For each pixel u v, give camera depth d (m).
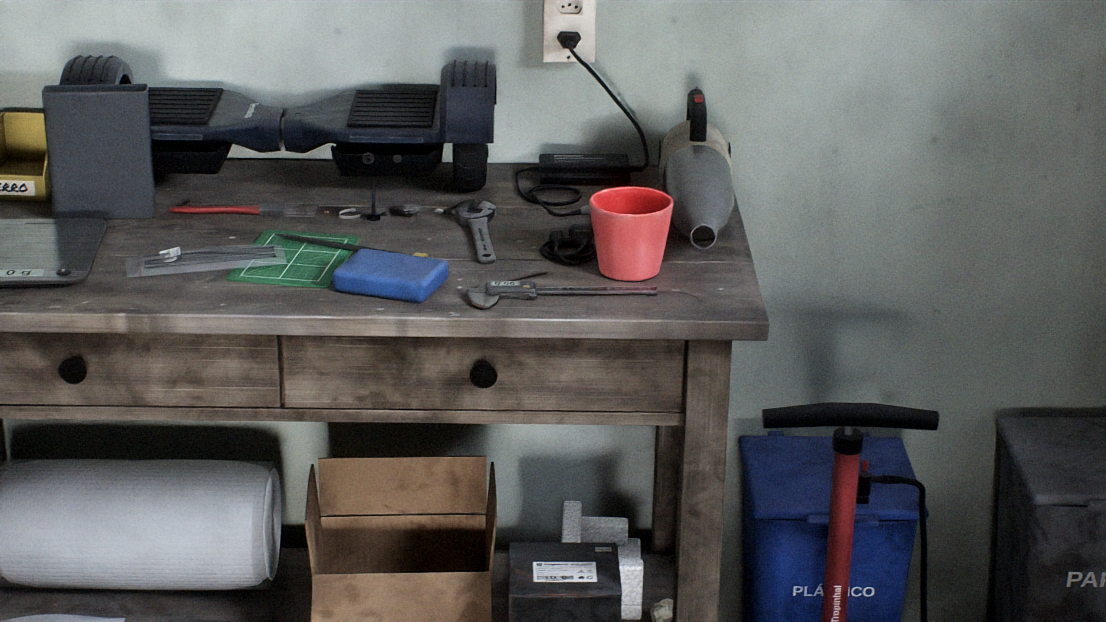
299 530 3.204
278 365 2.488
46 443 3.140
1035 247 3.024
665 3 2.873
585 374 2.495
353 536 2.963
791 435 3.144
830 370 3.101
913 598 3.261
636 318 2.421
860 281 3.043
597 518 3.067
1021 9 2.880
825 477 2.930
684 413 2.514
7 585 2.979
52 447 3.143
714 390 2.496
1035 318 3.069
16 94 2.919
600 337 2.424
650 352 2.484
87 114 2.643
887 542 2.870
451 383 2.498
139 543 2.873
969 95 2.930
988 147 2.961
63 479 2.902
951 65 2.912
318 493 3.178
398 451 3.150
